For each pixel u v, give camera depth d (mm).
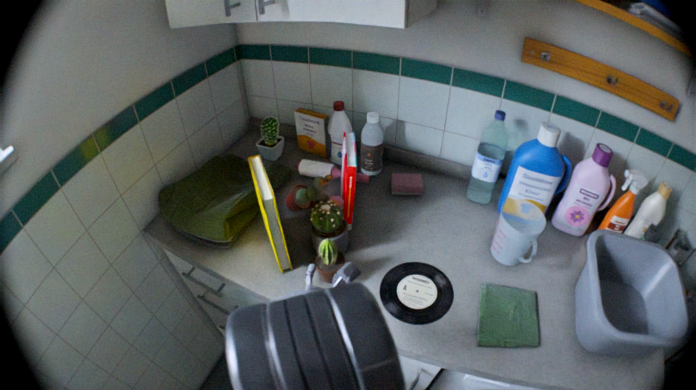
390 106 994
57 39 437
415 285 746
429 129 990
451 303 705
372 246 838
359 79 975
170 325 1057
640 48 535
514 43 719
